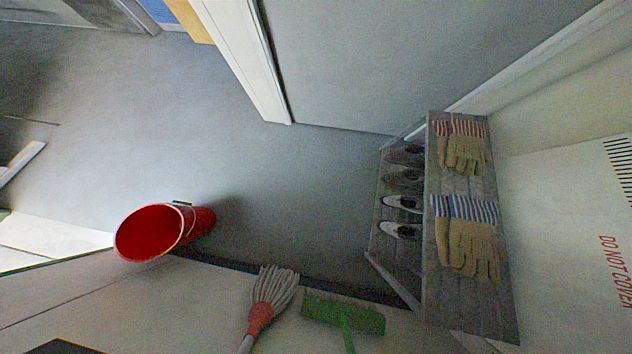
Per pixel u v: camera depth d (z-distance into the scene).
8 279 0.415
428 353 0.419
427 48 0.433
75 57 1.336
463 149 0.443
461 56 0.438
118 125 1.053
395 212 0.740
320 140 0.964
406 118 0.762
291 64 0.567
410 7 0.354
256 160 0.927
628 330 0.227
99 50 1.362
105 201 0.862
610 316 0.242
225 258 0.738
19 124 1.082
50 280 0.437
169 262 0.629
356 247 0.743
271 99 0.777
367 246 0.743
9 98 1.178
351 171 0.884
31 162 0.967
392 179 0.703
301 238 0.764
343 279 0.698
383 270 0.537
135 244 0.600
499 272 0.336
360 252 0.735
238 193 0.856
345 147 0.941
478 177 0.436
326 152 0.933
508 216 0.400
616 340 0.233
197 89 1.155
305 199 0.833
